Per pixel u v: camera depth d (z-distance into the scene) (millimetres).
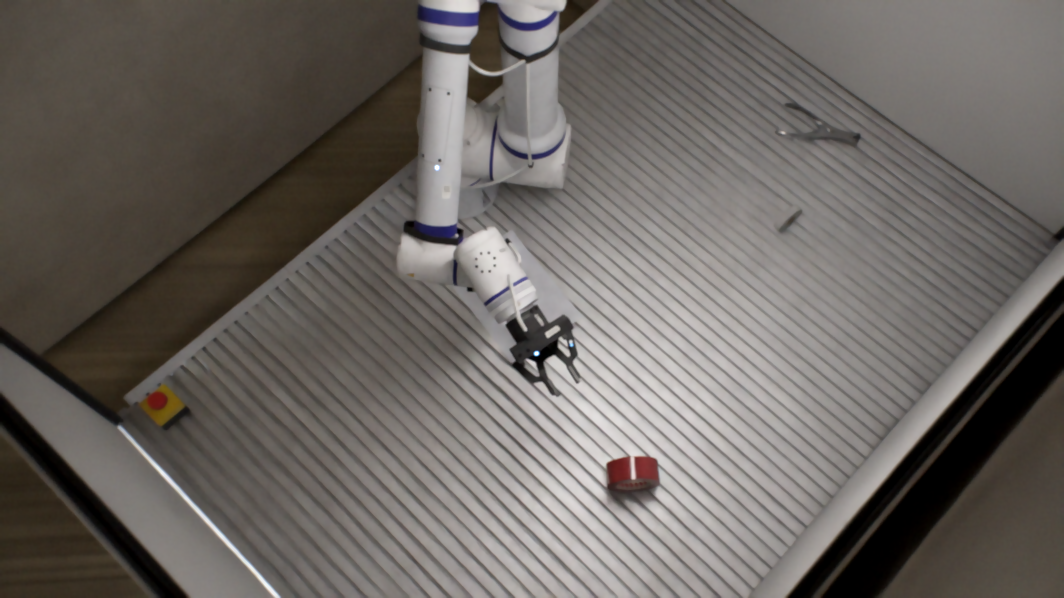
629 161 2644
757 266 2514
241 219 3355
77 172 2752
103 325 3200
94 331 3192
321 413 2346
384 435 2328
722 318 2457
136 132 2812
